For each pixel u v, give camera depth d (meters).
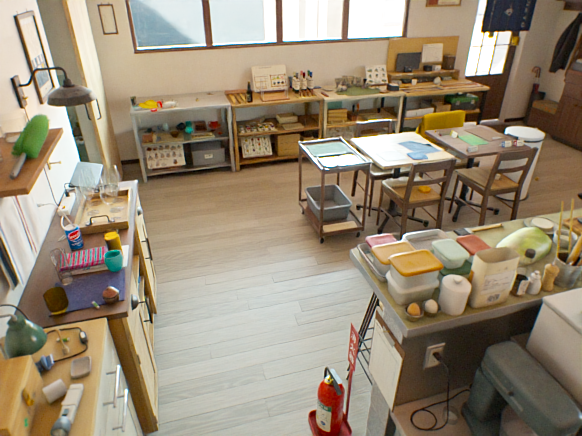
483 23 5.499
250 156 5.046
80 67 3.470
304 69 5.227
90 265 1.860
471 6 5.416
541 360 1.518
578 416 1.228
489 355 1.446
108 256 1.881
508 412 1.457
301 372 2.468
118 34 4.486
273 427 2.169
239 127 4.863
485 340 1.614
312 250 3.550
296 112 5.476
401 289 1.480
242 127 4.858
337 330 2.755
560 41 5.645
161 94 4.908
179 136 4.758
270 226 3.892
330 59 5.254
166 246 3.624
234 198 4.382
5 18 2.017
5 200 1.603
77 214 2.233
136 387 1.882
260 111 5.337
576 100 5.314
